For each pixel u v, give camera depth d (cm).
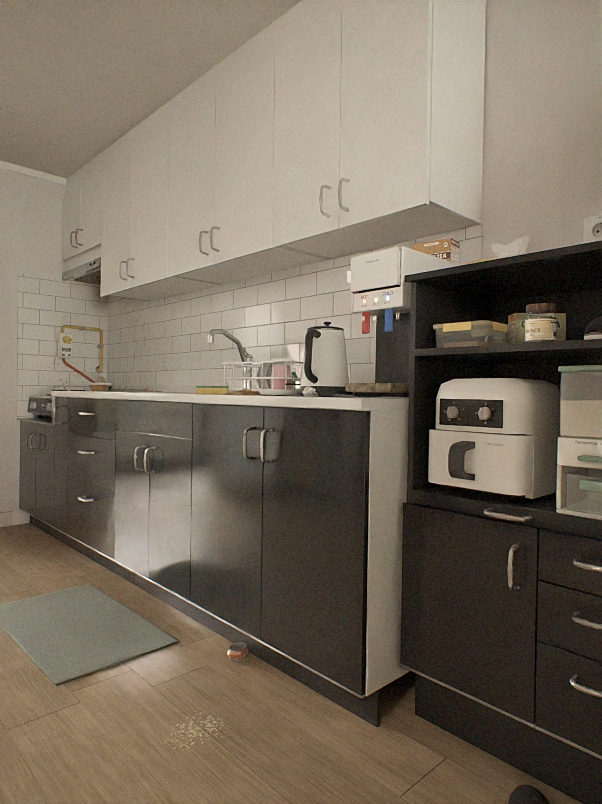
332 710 149.5
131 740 135.5
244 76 215.8
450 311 155.8
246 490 172.9
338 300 221.3
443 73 158.3
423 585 139.4
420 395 146.2
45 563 271.2
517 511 121.4
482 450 130.3
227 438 180.7
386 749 133.5
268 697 155.4
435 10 154.9
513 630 121.9
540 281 140.4
